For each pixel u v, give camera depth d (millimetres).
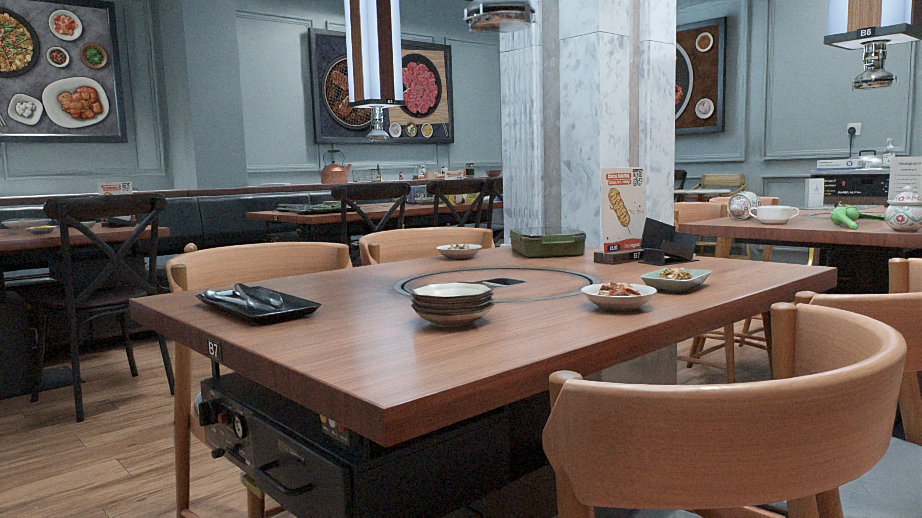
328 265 1760
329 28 5912
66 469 2254
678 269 1182
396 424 642
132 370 3277
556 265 1507
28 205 4021
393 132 6383
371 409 648
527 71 2244
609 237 1519
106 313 2776
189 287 1571
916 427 1201
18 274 3669
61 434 2568
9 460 2342
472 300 922
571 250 1642
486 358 787
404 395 666
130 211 2775
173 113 4996
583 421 570
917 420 1200
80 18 4594
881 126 4715
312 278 1433
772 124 5279
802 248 5198
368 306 1114
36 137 4467
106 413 2784
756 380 2937
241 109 4965
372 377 728
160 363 3513
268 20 5548
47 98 4504
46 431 2604
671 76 2281
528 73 2244
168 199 4484
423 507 899
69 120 4600
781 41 5158
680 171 5525
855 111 4828
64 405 2900
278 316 1010
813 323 824
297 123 5798
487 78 7221
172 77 4928
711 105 5566
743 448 538
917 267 1179
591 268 1447
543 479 1186
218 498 2016
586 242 2133
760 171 5391
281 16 5597
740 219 2500
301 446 893
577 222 2151
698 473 545
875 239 1958
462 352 816
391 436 639
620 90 2099
